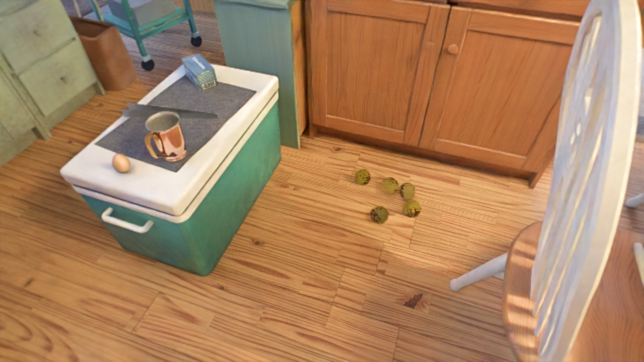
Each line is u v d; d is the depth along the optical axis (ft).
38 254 4.317
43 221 4.644
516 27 3.619
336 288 4.010
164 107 3.896
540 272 2.161
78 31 6.625
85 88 6.092
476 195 4.894
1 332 3.706
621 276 2.498
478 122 4.491
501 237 4.443
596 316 2.292
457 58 4.020
